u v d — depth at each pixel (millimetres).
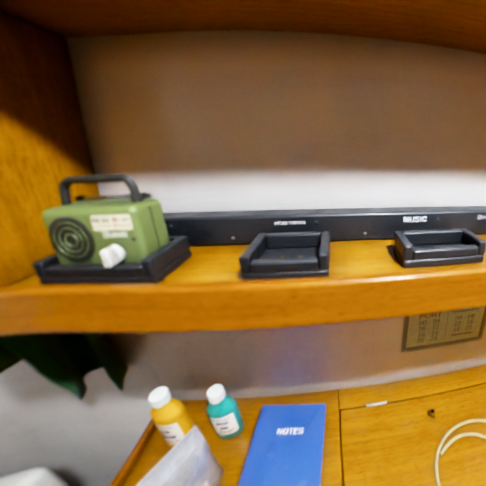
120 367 408
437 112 397
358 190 414
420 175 426
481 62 383
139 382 454
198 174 357
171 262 267
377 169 409
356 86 362
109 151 319
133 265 229
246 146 359
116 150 321
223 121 342
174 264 271
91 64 278
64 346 355
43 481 356
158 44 291
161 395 355
